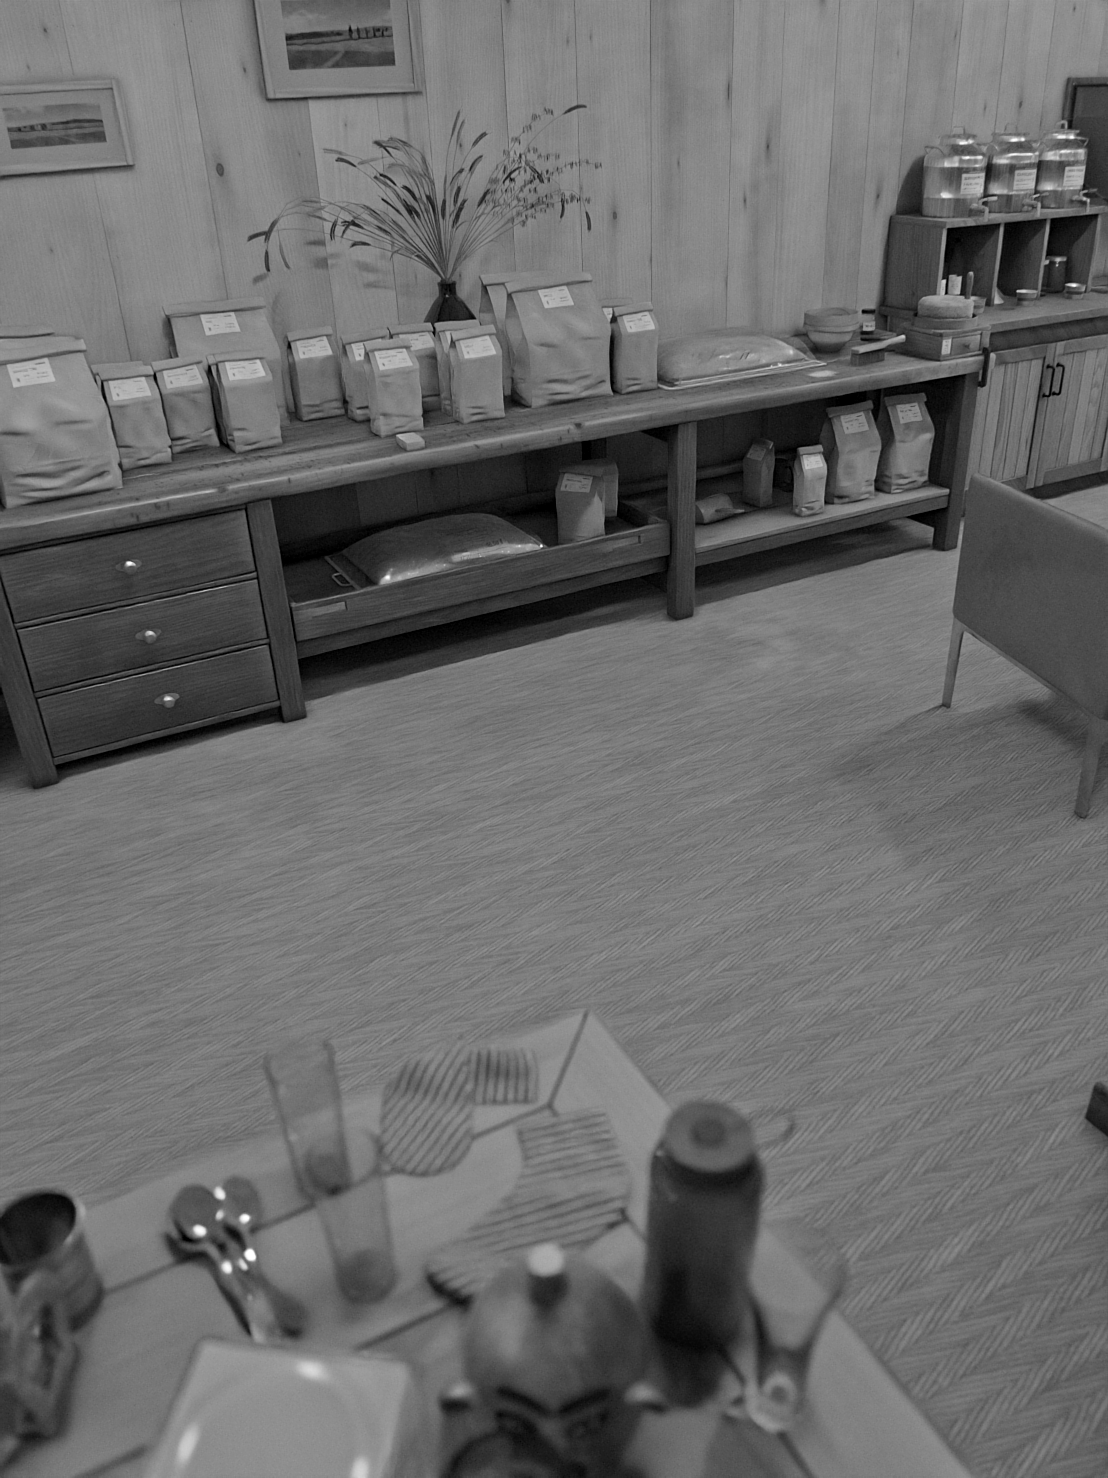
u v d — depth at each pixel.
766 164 4.375
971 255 4.810
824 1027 2.331
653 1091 1.152
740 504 4.445
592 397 3.894
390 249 3.857
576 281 3.824
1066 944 2.518
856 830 2.939
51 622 3.121
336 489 4.127
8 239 3.326
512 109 3.846
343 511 4.174
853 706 3.521
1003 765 3.184
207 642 3.348
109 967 2.586
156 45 3.291
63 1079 2.287
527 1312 0.795
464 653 3.972
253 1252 0.987
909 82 4.514
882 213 4.718
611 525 4.169
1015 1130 2.077
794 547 4.745
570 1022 1.243
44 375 3.078
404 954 2.587
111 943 2.661
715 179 4.303
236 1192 1.056
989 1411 1.632
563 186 4.043
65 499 3.140
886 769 3.192
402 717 3.580
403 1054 2.315
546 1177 1.062
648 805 3.083
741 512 4.361
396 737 3.470
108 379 3.278
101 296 3.507
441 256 3.770
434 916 2.703
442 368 3.706
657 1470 0.827
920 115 4.602
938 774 3.157
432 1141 1.105
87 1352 0.926
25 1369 0.827
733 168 4.319
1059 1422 1.612
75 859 2.970
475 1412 0.820
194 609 3.288
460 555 3.753
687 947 2.568
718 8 4.026
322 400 3.774
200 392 3.462
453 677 3.812
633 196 4.181
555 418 3.680
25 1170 2.089
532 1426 0.779
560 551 3.817
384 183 3.552
